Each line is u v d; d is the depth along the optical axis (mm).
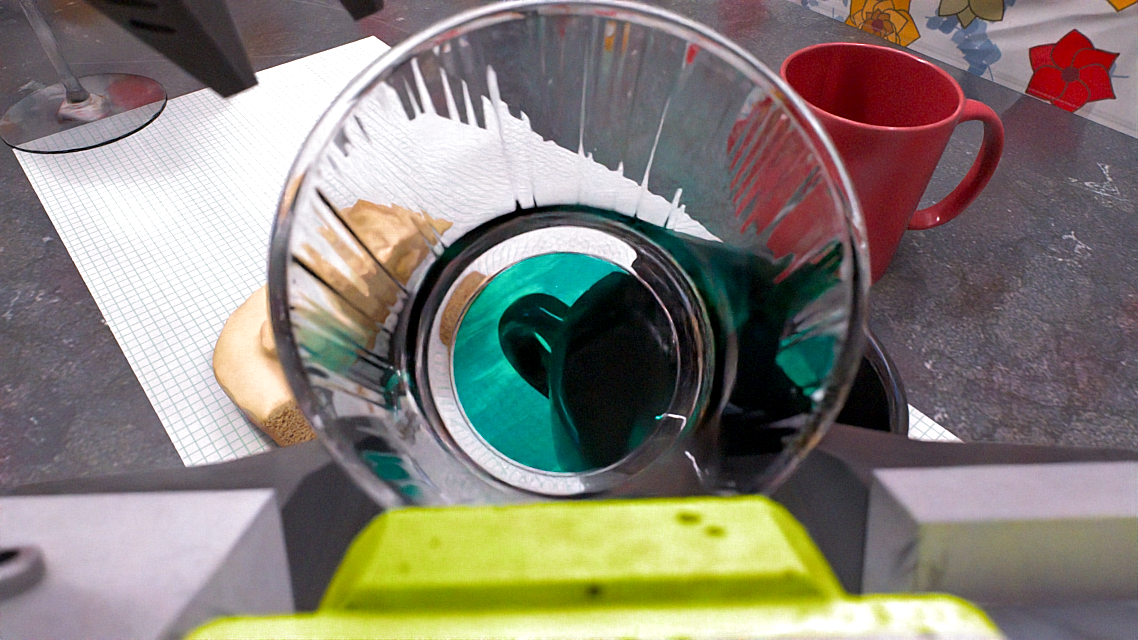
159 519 76
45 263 366
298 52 535
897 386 218
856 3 572
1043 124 479
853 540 87
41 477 279
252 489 87
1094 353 334
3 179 417
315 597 92
